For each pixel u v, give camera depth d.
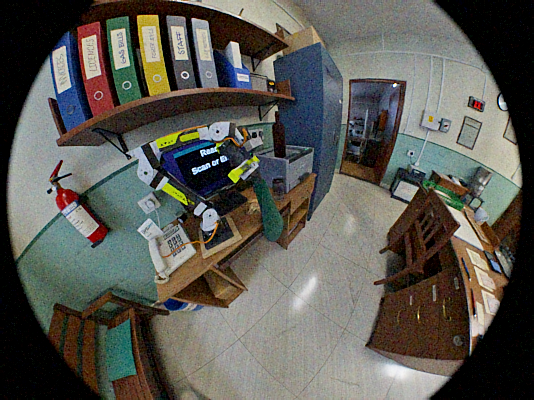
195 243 0.453
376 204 1.388
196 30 0.135
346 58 0.943
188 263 0.368
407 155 1.097
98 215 0.243
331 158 1.199
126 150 0.298
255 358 0.366
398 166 1.307
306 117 0.767
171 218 0.593
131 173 0.352
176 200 0.589
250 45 0.368
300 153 0.649
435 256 0.263
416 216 0.448
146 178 0.215
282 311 0.646
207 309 0.667
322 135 0.763
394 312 0.277
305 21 0.496
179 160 0.385
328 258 0.949
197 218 0.600
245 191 0.779
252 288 0.831
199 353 0.355
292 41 0.435
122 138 0.264
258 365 0.323
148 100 0.180
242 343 0.458
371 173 2.260
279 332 0.515
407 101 0.698
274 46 0.393
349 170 2.499
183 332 0.467
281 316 0.615
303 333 0.483
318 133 0.776
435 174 0.725
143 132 0.334
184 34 0.125
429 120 0.533
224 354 0.379
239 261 1.067
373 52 0.591
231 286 0.672
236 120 0.684
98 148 0.190
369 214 1.269
